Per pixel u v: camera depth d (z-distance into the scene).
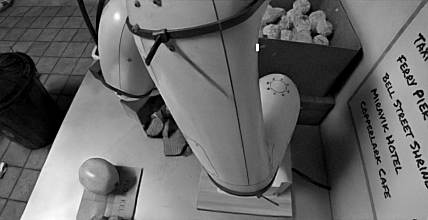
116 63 0.268
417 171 0.261
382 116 0.339
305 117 0.582
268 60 0.454
